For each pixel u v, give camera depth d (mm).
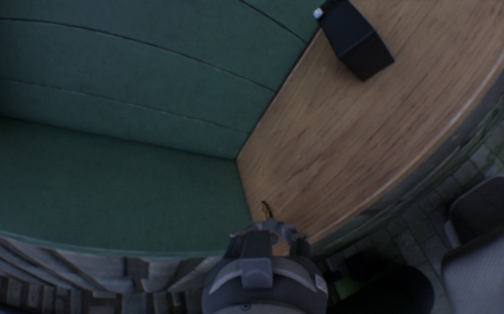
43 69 147
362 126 163
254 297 67
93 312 388
